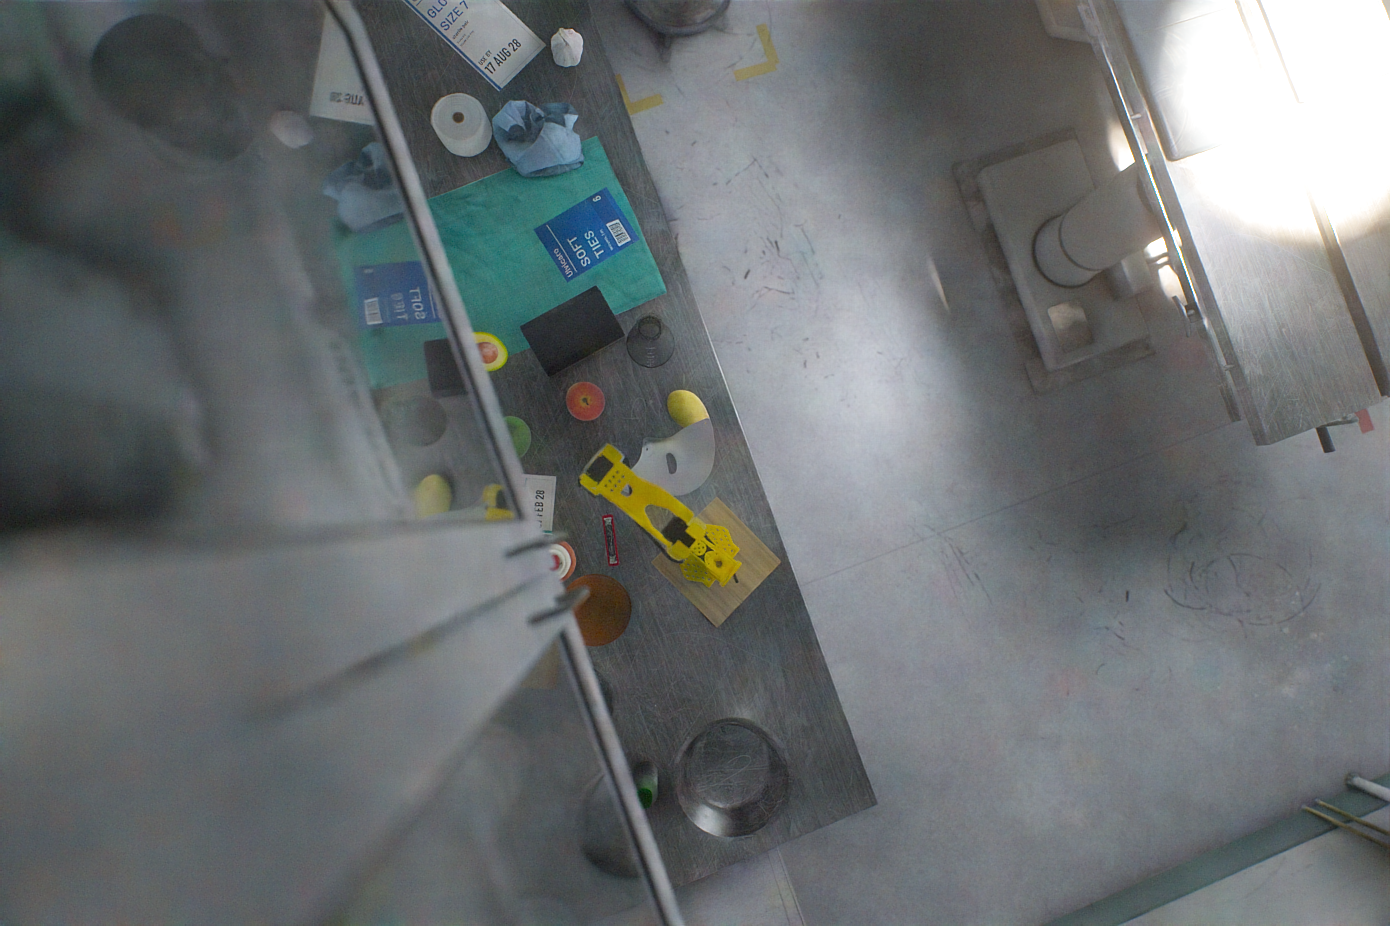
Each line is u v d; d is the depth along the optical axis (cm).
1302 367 141.0
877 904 213.3
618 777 65.2
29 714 12.6
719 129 219.5
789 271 219.4
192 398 21.9
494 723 38.5
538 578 62.8
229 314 25.9
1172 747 223.0
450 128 116.8
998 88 227.6
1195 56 139.6
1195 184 140.8
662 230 124.0
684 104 218.9
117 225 21.2
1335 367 141.6
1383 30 143.2
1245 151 142.0
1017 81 228.2
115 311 19.8
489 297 120.9
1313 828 218.4
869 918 212.9
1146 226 176.8
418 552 34.3
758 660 122.2
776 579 123.1
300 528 25.5
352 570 26.8
